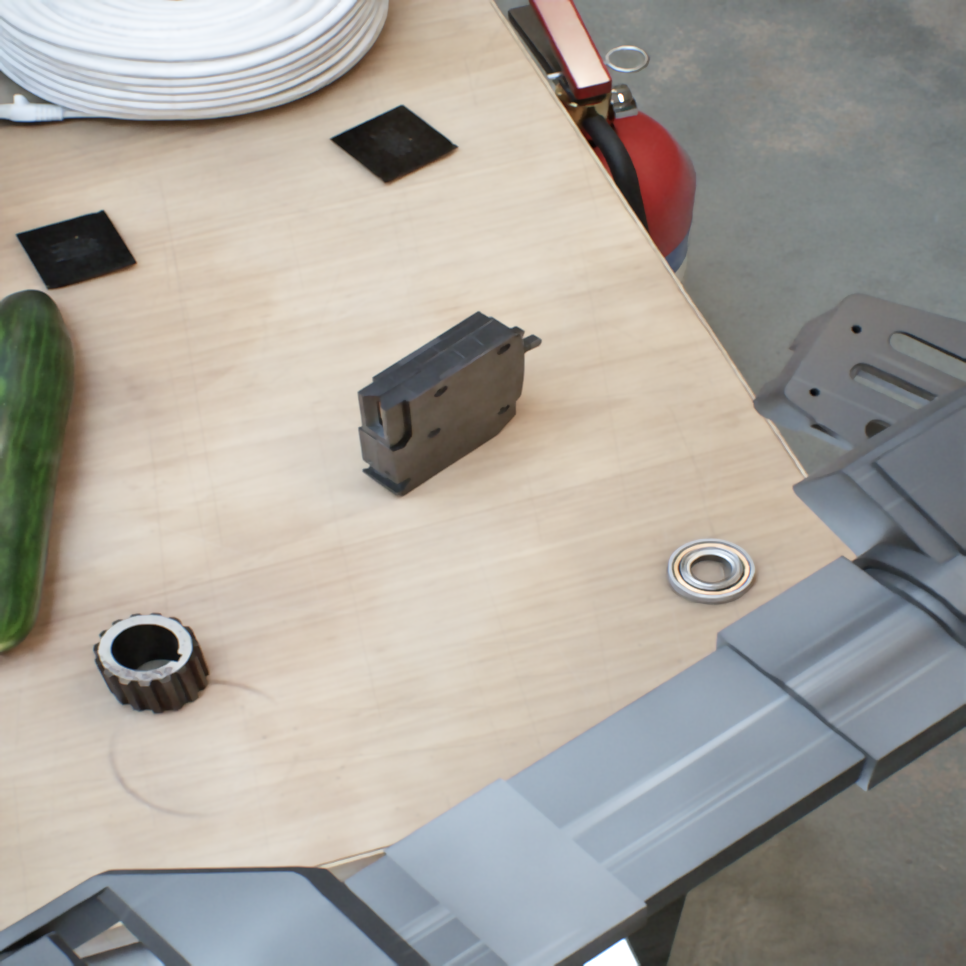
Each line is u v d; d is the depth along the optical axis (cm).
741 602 86.7
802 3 209.6
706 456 90.4
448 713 84.2
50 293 95.3
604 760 46.7
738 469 90.0
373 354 93.4
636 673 85.0
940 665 47.1
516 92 101.3
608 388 92.3
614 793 46.3
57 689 84.9
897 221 195.2
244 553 88.1
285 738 83.7
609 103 143.7
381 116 100.0
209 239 96.8
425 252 96.3
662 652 85.5
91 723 84.1
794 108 202.5
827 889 161.4
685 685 47.5
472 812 46.2
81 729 84.0
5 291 95.4
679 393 92.1
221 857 81.1
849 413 60.2
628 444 90.8
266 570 87.7
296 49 96.7
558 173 98.6
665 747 46.7
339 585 87.3
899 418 60.4
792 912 160.5
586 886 45.2
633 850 45.6
